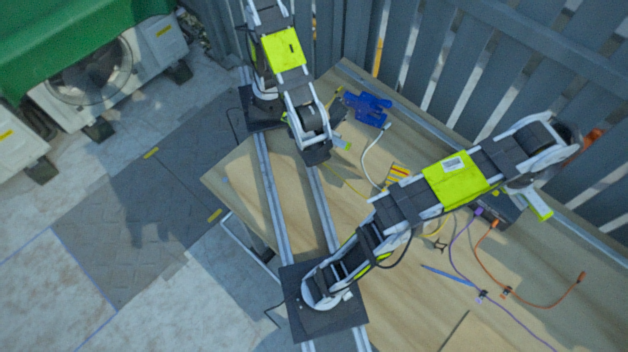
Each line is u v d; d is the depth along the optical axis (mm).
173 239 1879
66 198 1988
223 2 1938
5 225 1925
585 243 1017
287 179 1133
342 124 1218
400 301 976
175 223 1915
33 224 1926
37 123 2010
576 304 970
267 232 1061
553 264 1016
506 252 1031
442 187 573
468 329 942
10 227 1920
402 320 956
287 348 1664
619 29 1823
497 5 960
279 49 770
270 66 779
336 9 1307
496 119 2190
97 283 1786
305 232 1060
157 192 1992
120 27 1847
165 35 2074
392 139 1192
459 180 573
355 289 955
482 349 921
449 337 938
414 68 1348
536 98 1084
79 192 2003
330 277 807
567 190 1234
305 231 1061
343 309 919
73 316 1729
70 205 1971
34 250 1866
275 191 1082
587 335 937
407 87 1443
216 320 1717
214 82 2324
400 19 1240
